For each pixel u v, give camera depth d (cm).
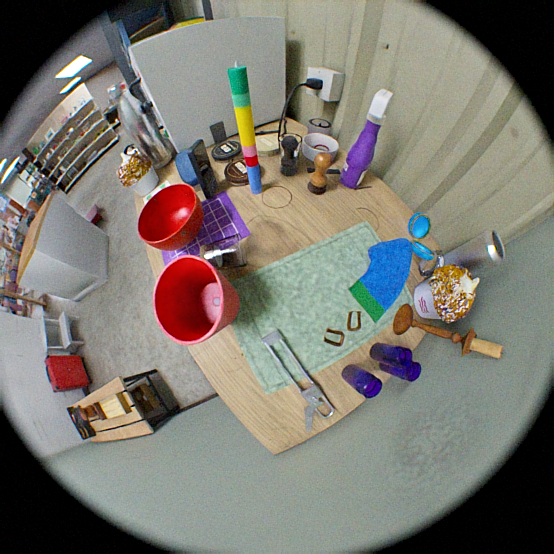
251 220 32.3
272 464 16.0
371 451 10.3
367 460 9.2
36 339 47.7
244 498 8.5
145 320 113.3
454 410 6.7
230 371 24.1
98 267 115.3
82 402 47.3
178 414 78.7
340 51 17.1
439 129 16.2
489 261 13.0
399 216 31.8
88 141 177.6
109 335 108.2
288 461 15.6
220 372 24.0
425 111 15.8
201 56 15.8
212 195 33.6
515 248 9.5
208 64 18.6
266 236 31.1
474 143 10.2
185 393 95.4
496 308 10.2
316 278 27.9
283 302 26.9
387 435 11.2
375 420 15.3
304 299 26.9
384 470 6.3
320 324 25.6
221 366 24.3
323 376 23.3
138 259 130.6
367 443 12.0
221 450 25.2
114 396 53.2
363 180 35.2
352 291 25.9
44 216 49.9
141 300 118.6
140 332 110.1
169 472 16.1
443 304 17.6
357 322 25.3
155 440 39.8
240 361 24.6
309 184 32.6
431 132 18.4
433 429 7.0
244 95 14.3
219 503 7.3
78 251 91.0
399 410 13.8
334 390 22.3
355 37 10.3
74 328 108.2
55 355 59.9
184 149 36.4
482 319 12.2
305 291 27.3
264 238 31.0
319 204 33.0
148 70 12.5
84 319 112.3
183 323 21.3
